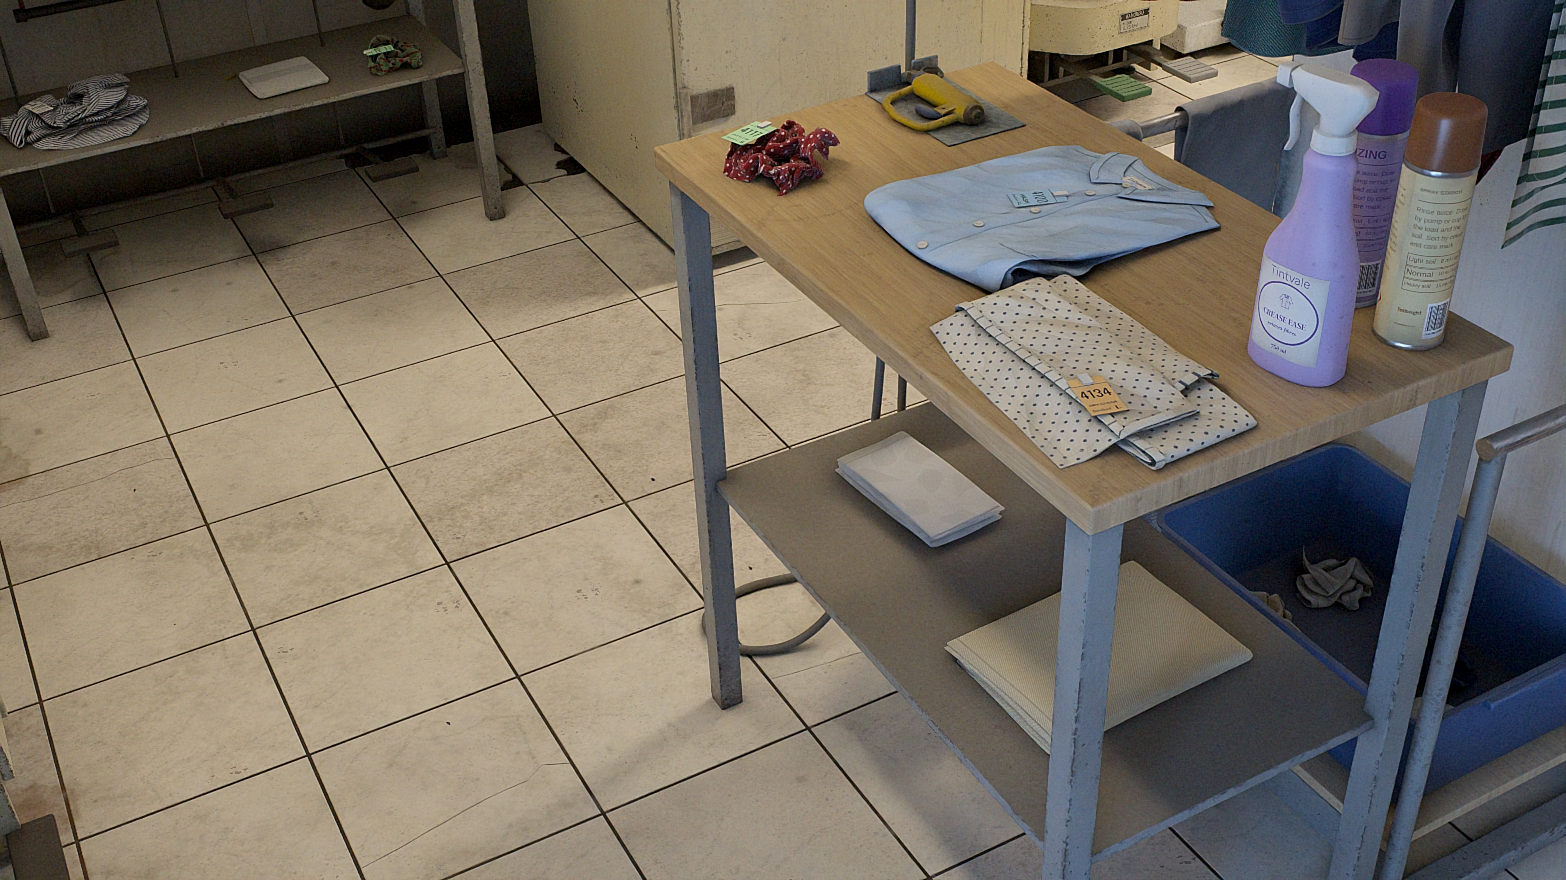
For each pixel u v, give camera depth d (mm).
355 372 3373
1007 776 1821
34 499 3049
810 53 3465
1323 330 1513
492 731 2504
